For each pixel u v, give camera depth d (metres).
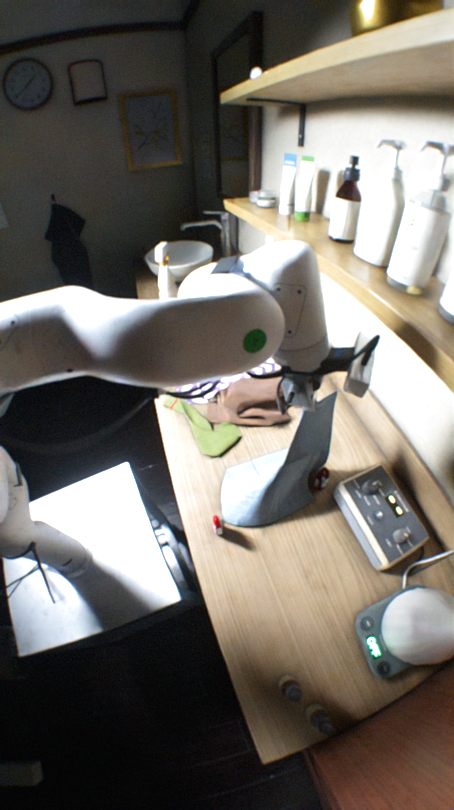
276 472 0.501
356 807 0.130
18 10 0.536
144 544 0.660
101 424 1.815
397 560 0.431
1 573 1.138
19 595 0.541
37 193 1.339
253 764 0.639
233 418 0.702
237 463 0.646
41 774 0.514
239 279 0.224
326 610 0.432
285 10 0.347
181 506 0.580
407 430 0.569
